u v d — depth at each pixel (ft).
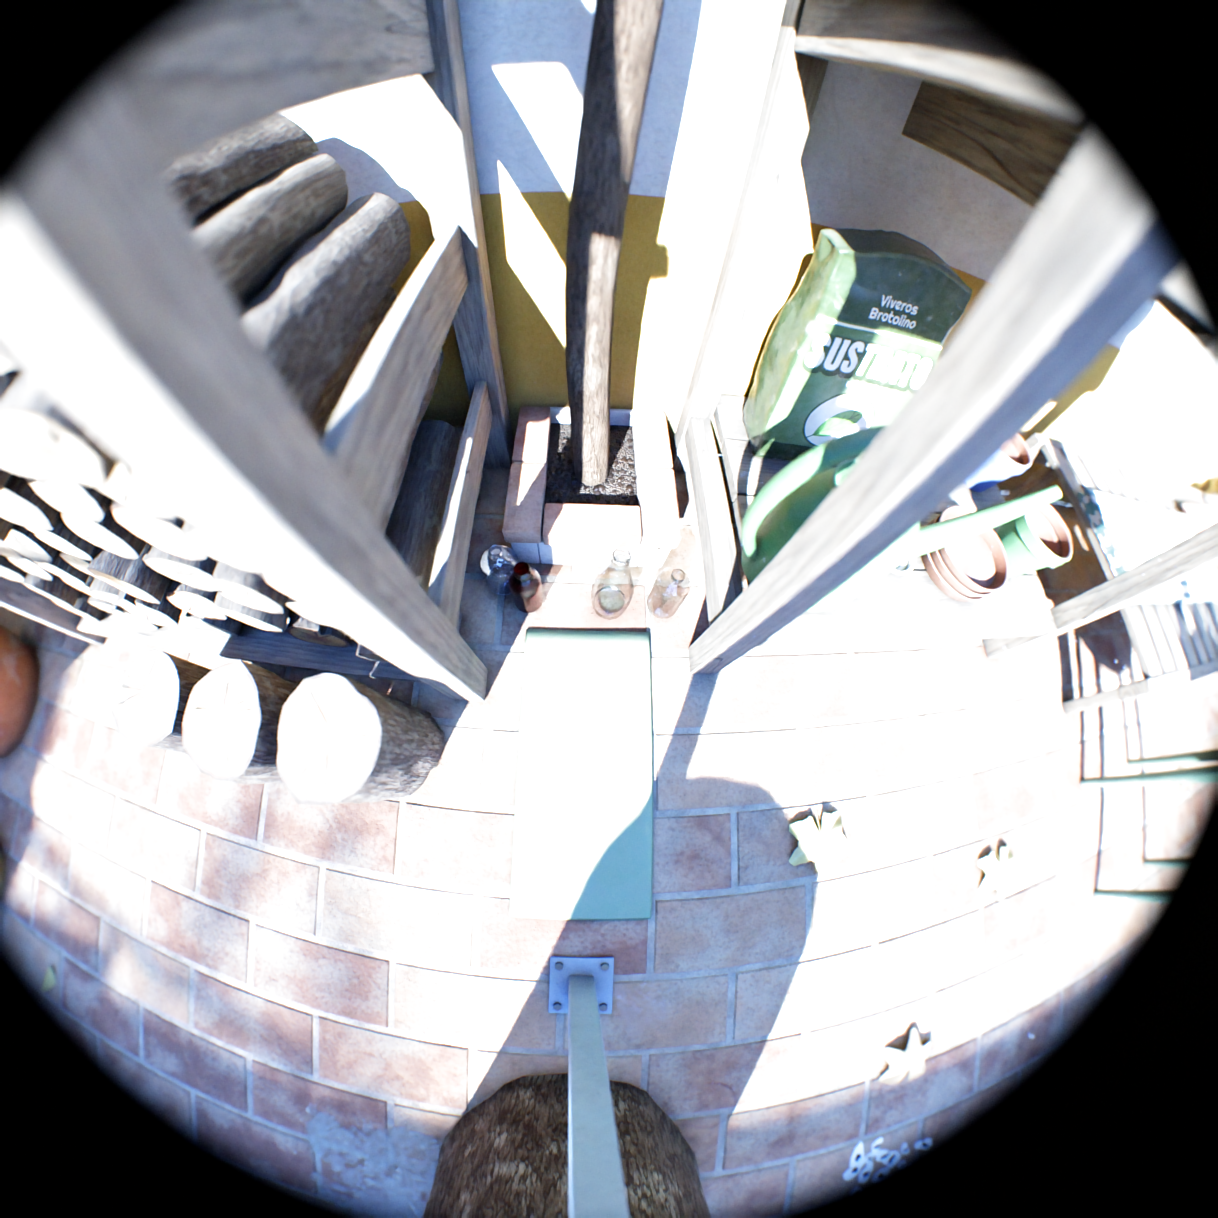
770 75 0.934
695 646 2.280
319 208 1.056
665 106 1.143
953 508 1.882
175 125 0.266
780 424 1.974
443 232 1.424
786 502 1.533
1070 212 0.269
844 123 1.061
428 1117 1.182
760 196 1.301
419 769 1.917
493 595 2.578
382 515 1.106
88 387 0.300
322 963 1.566
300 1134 1.026
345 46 0.489
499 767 2.124
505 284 1.953
